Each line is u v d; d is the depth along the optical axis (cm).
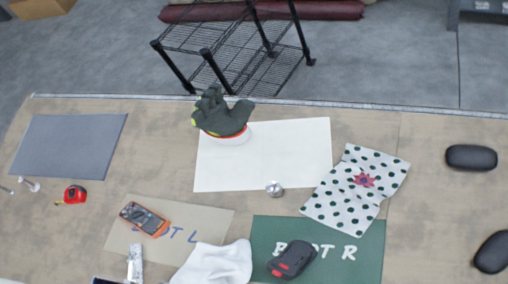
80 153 133.7
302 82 235.6
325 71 236.3
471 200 101.9
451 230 99.5
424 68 224.4
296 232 107.7
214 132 116.7
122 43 283.6
